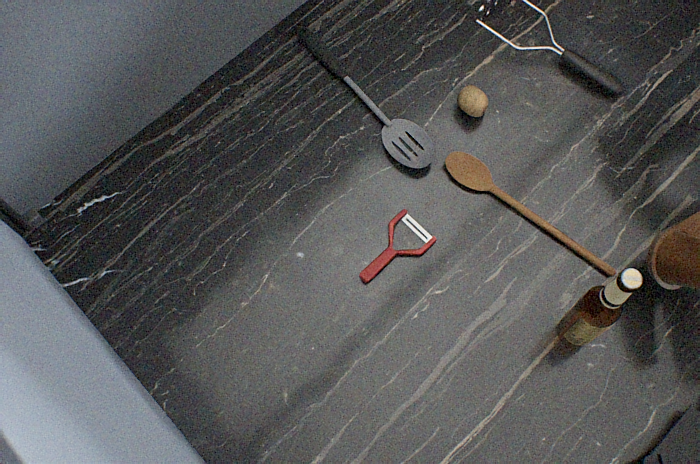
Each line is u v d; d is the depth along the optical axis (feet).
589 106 3.728
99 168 3.620
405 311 3.320
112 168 3.620
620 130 3.671
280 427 3.127
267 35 3.921
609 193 3.537
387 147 3.608
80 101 3.221
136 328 3.303
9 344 1.594
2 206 3.218
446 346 3.255
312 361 3.236
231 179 3.589
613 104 3.731
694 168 3.584
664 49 3.858
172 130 3.700
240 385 3.198
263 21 3.838
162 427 2.730
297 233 3.474
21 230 3.441
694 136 3.654
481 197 3.536
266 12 3.801
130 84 3.393
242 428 3.127
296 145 3.659
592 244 3.436
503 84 3.785
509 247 3.435
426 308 3.324
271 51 3.880
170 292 3.367
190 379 3.211
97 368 2.435
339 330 3.289
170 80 3.597
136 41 3.220
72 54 2.989
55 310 2.607
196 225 3.496
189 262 3.423
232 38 3.738
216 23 3.554
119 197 3.558
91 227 3.498
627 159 3.608
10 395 1.304
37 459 1.163
